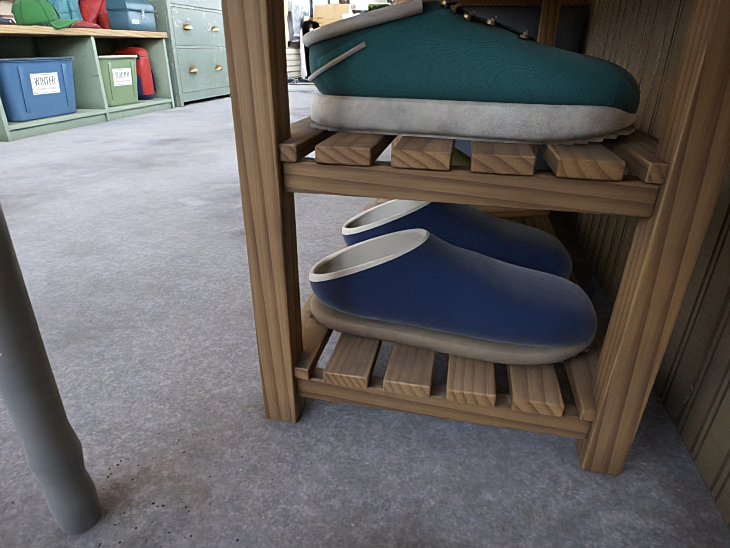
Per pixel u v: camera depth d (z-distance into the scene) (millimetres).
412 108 383
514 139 367
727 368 403
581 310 449
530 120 356
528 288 459
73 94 2315
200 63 3293
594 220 841
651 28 647
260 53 331
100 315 674
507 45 351
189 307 697
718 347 418
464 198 352
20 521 375
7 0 2259
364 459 440
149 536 366
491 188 344
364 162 352
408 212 596
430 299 458
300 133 406
